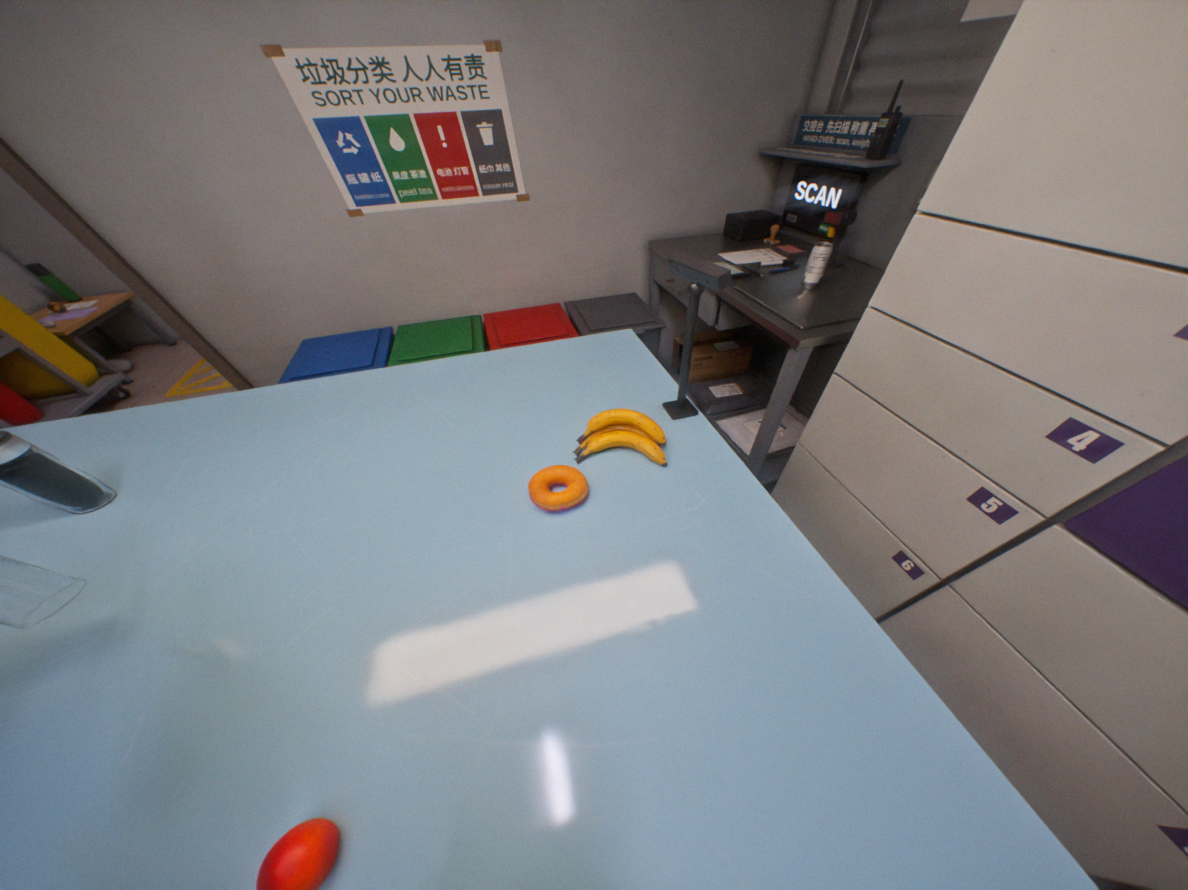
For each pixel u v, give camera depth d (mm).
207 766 403
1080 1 461
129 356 2851
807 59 1333
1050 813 761
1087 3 457
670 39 1200
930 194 668
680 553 571
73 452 800
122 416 893
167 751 413
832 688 435
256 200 1213
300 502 673
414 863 345
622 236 1607
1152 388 489
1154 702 570
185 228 1216
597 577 547
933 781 373
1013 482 665
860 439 961
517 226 1471
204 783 392
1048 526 655
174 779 396
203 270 1307
